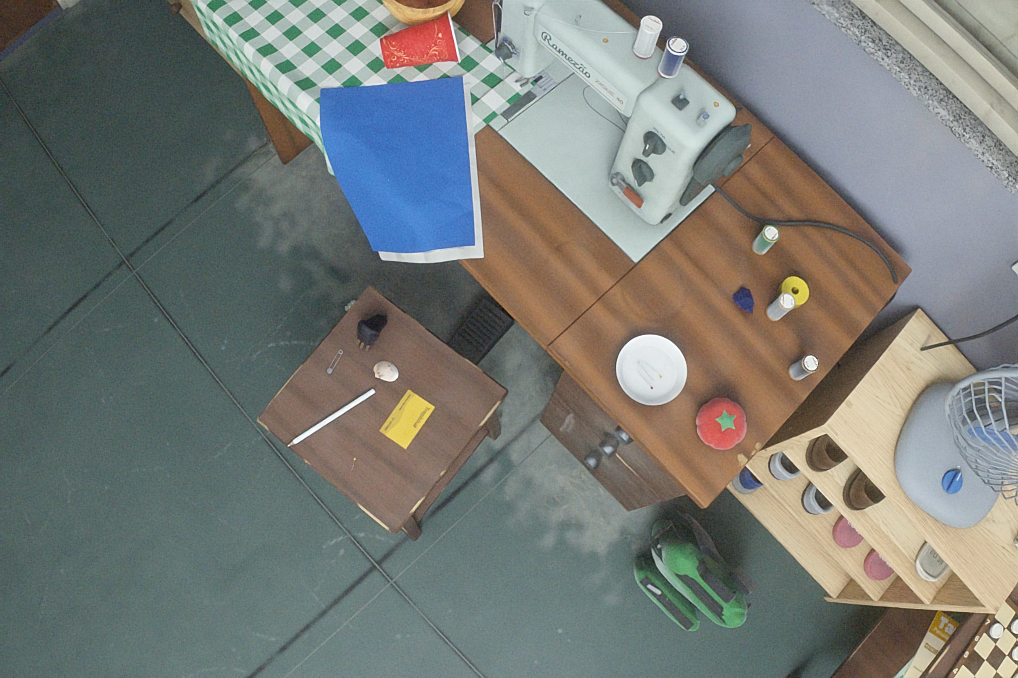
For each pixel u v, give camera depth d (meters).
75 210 1.860
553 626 1.645
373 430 1.286
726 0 1.059
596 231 1.076
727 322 1.049
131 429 1.715
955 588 1.196
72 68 1.982
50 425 1.704
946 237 1.036
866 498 1.210
